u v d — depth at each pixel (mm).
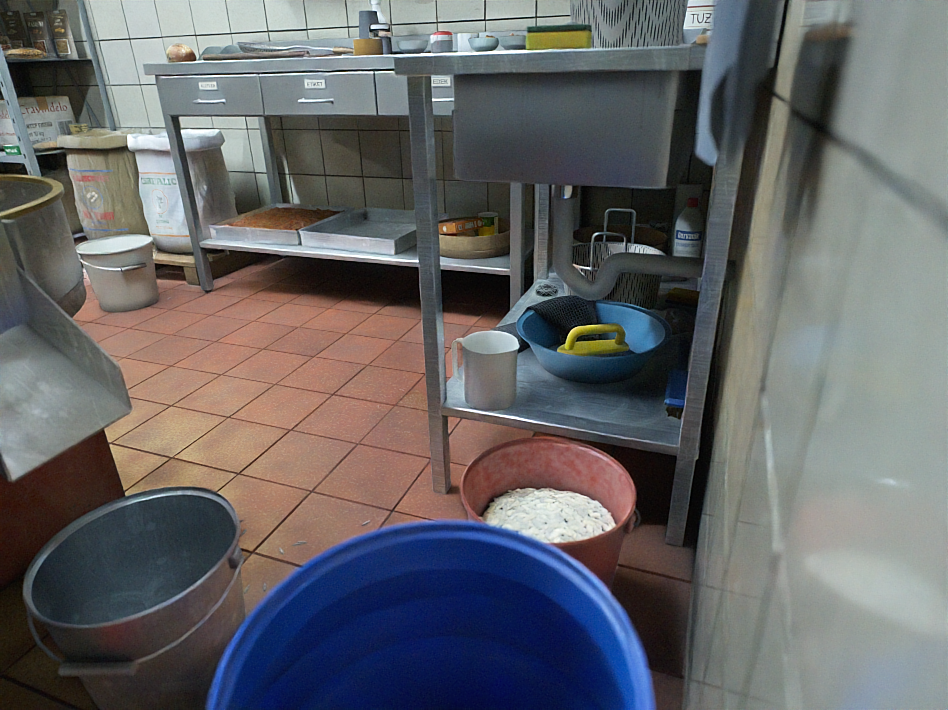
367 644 629
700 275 1039
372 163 2743
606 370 1265
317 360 1969
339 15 2525
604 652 495
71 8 2976
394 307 2391
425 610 637
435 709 702
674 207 2150
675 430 1137
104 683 798
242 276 2802
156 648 785
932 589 139
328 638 592
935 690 131
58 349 874
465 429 1573
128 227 2867
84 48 3044
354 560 549
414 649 659
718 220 915
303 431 1584
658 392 1269
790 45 666
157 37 2880
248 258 2950
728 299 1259
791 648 270
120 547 961
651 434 1127
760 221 744
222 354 2030
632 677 433
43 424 792
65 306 971
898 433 174
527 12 2273
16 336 852
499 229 2429
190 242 2732
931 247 169
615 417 1184
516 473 1089
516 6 2278
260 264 2970
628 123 938
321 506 1309
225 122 2928
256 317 2329
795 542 291
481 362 1173
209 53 2418
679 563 1136
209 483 1393
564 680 619
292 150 2860
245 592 1094
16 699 919
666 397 1162
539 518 987
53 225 952
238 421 1636
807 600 253
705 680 637
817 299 322
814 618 238
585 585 507
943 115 174
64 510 1101
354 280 2709
